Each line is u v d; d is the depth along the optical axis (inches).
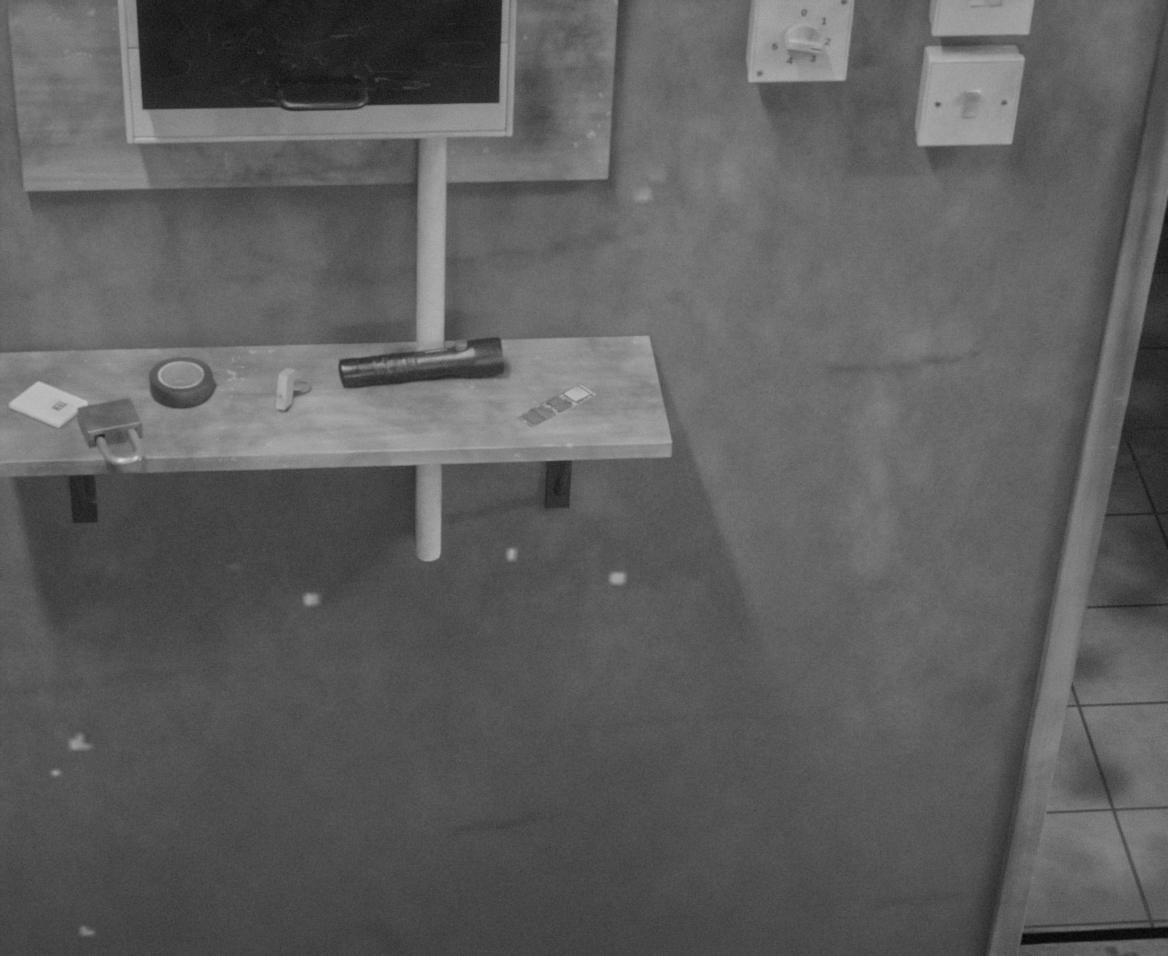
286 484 121.07
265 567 123.75
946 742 134.11
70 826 132.15
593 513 123.61
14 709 127.41
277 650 126.73
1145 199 115.65
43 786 130.44
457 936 139.11
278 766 131.05
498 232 114.26
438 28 104.42
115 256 113.26
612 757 132.68
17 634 124.76
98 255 113.16
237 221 112.80
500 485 122.18
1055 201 115.86
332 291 115.26
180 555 122.90
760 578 126.79
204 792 131.62
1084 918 151.76
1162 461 178.69
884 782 135.36
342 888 136.32
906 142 113.45
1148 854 155.19
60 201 111.47
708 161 113.13
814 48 108.15
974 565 127.50
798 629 128.87
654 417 114.30
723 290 117.03
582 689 129.88
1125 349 120.25
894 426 122.22
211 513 121.65
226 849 134.00
